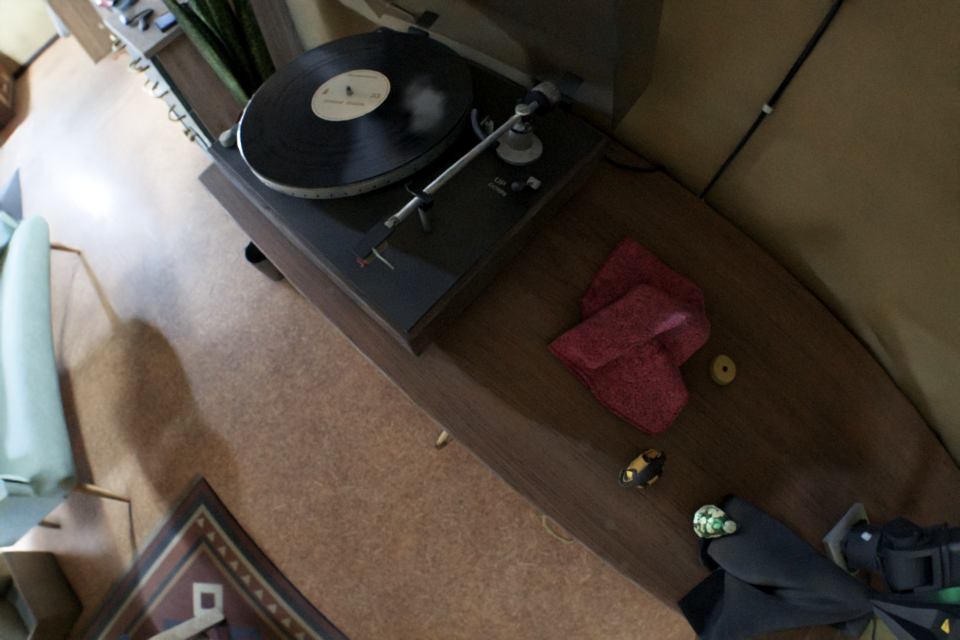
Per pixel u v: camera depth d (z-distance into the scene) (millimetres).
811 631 307
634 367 399
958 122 171
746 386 416
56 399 874
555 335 438
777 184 401
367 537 1069
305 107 411
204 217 1444
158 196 1499
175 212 1461
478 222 395
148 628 897
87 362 1231
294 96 419
